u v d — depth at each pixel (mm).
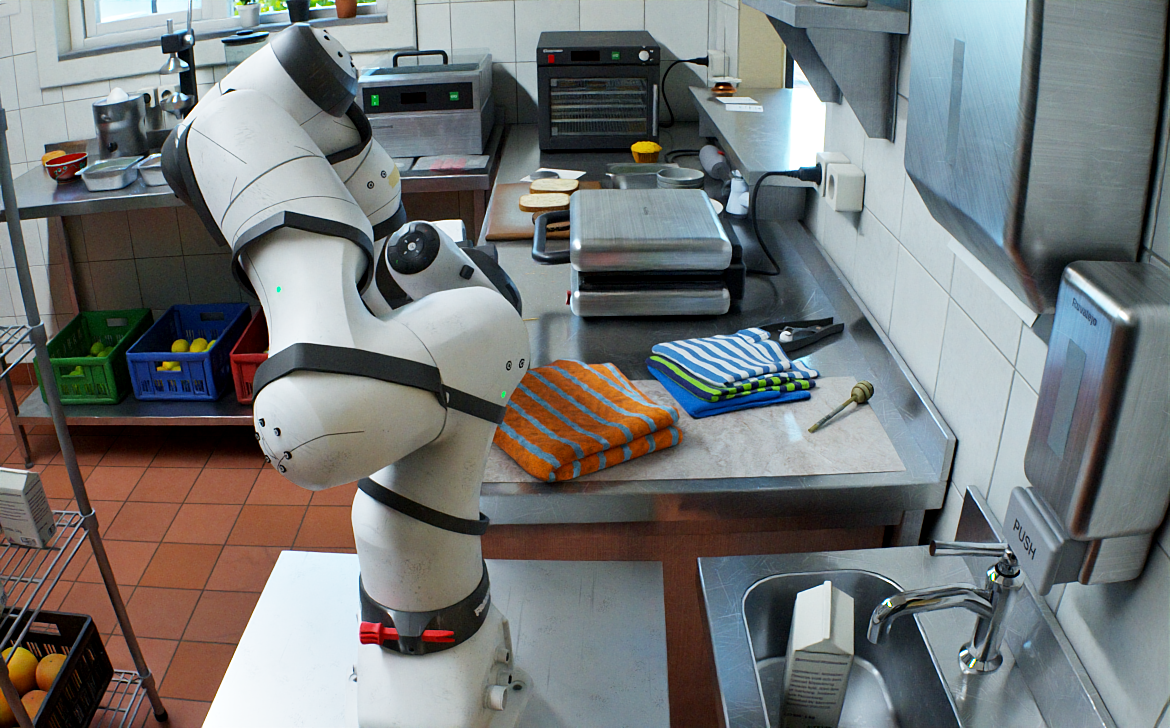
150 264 3142
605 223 1545
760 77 2532
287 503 2654
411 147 2528
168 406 2766
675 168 2077
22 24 2726
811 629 902
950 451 1079
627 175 2122
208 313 3232
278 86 818
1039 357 860
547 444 1119
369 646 814
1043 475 671
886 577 1026
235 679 895
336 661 928
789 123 2092
